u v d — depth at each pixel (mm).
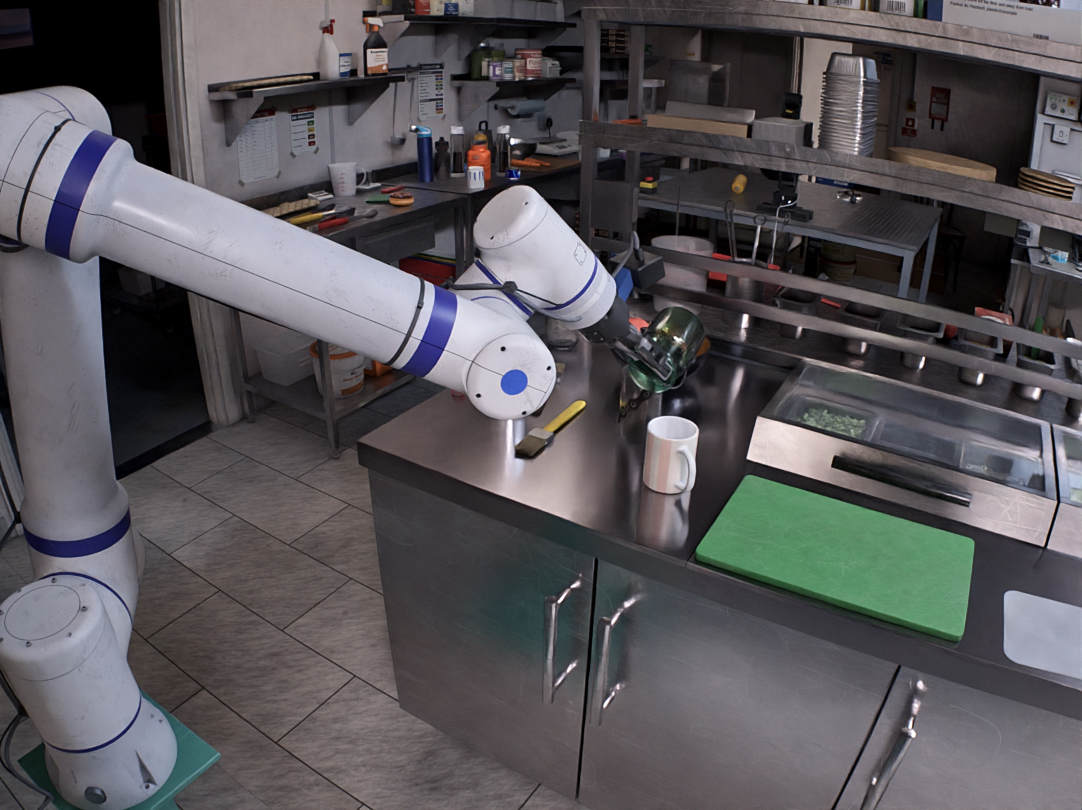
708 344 1573
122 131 6704
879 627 912
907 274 3114
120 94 6541
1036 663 818
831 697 1009
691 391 1550
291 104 3015
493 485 1224
